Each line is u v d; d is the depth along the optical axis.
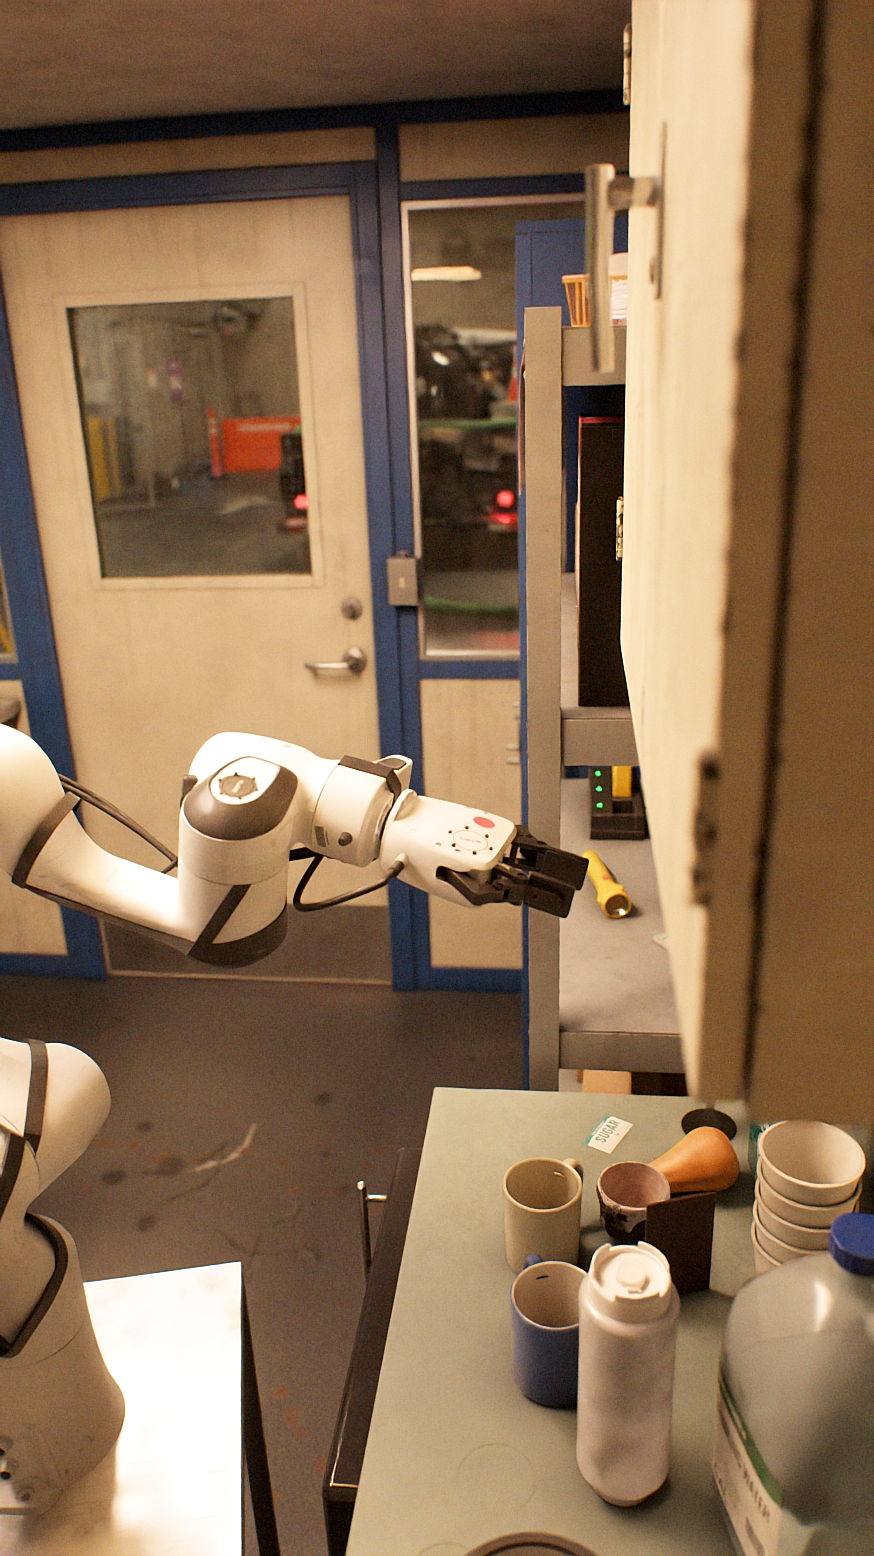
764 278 0.344
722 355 0.376
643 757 0.777
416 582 2.807
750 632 0.382
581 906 1.740
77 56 2.007
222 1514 0.994
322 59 2.103
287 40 1.967
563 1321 1.031
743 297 0.346
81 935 3.340
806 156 0.332
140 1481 1.027
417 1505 0.895
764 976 0.424
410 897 3.173
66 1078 1.003
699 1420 0.959
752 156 0.332
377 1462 0.932
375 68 2.185
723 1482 0.851
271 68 2.154
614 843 1.958
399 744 3.011
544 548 1.210
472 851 0.955
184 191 2.588
